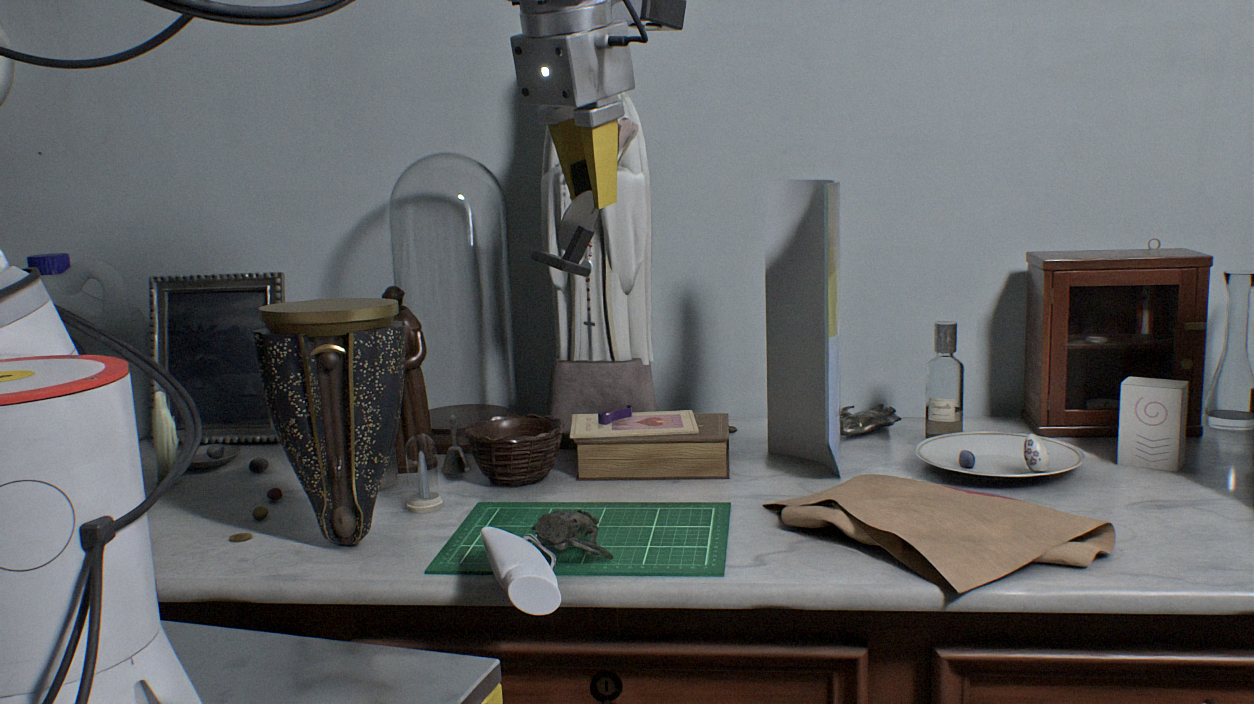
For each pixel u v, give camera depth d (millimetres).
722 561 914
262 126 1403
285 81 1389
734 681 931
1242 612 829
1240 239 1297
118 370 564
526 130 1367
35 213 1460
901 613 905
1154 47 1269
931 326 1356
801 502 1025
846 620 912
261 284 1352
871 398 1381
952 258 1338
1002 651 881
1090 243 1317
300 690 680
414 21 1357
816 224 1142
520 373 1426
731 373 1395
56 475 526
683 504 1059
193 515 1090
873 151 1325
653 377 1407
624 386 1256
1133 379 1139
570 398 1271
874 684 919
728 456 1214
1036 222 1319
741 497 1082
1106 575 864
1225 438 1219
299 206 1417
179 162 1424
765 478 1139
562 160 855
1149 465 1124
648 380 1292
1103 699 898
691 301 1384
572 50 781
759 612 919
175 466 619
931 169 1322
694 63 1329
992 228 1326
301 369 930
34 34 1414
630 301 1268
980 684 907
